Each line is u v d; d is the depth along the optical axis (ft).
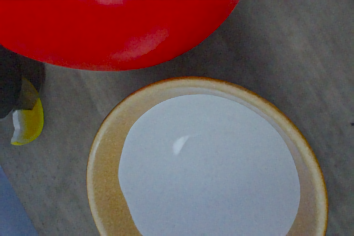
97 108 0.739
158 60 0.441
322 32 0.555
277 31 0.580
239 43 0.606
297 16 0.565
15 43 0.352
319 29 0.556
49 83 0.775
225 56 0.619
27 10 0.307
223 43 0.617
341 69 0.554
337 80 0.559
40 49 0.349
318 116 0.579
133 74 0.694
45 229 0.858
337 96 0.563
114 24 0.311
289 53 0.579
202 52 0.634
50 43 0.334
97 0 0.289
